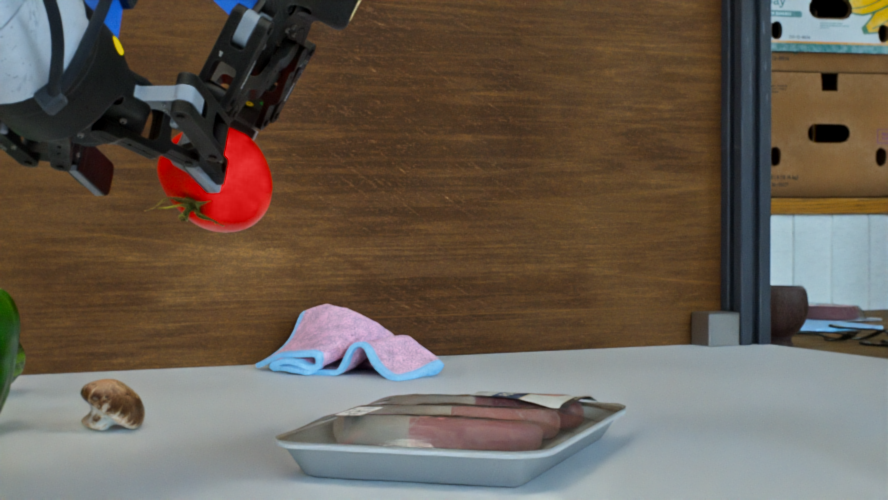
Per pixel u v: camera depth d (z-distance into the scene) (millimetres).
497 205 1764
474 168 1752
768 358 1706
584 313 1812
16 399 1368
